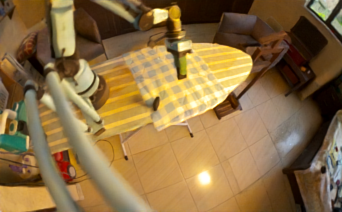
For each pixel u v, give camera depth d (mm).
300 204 934
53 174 74
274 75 1941
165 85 554
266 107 1626
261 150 1354
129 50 1865
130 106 502
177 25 378
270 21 1941
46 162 77
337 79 1261
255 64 910
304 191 835
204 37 2152
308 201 752
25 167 825
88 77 386
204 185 1167
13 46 1014
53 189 65
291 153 1345
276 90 1791
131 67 584
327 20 902
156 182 1154
